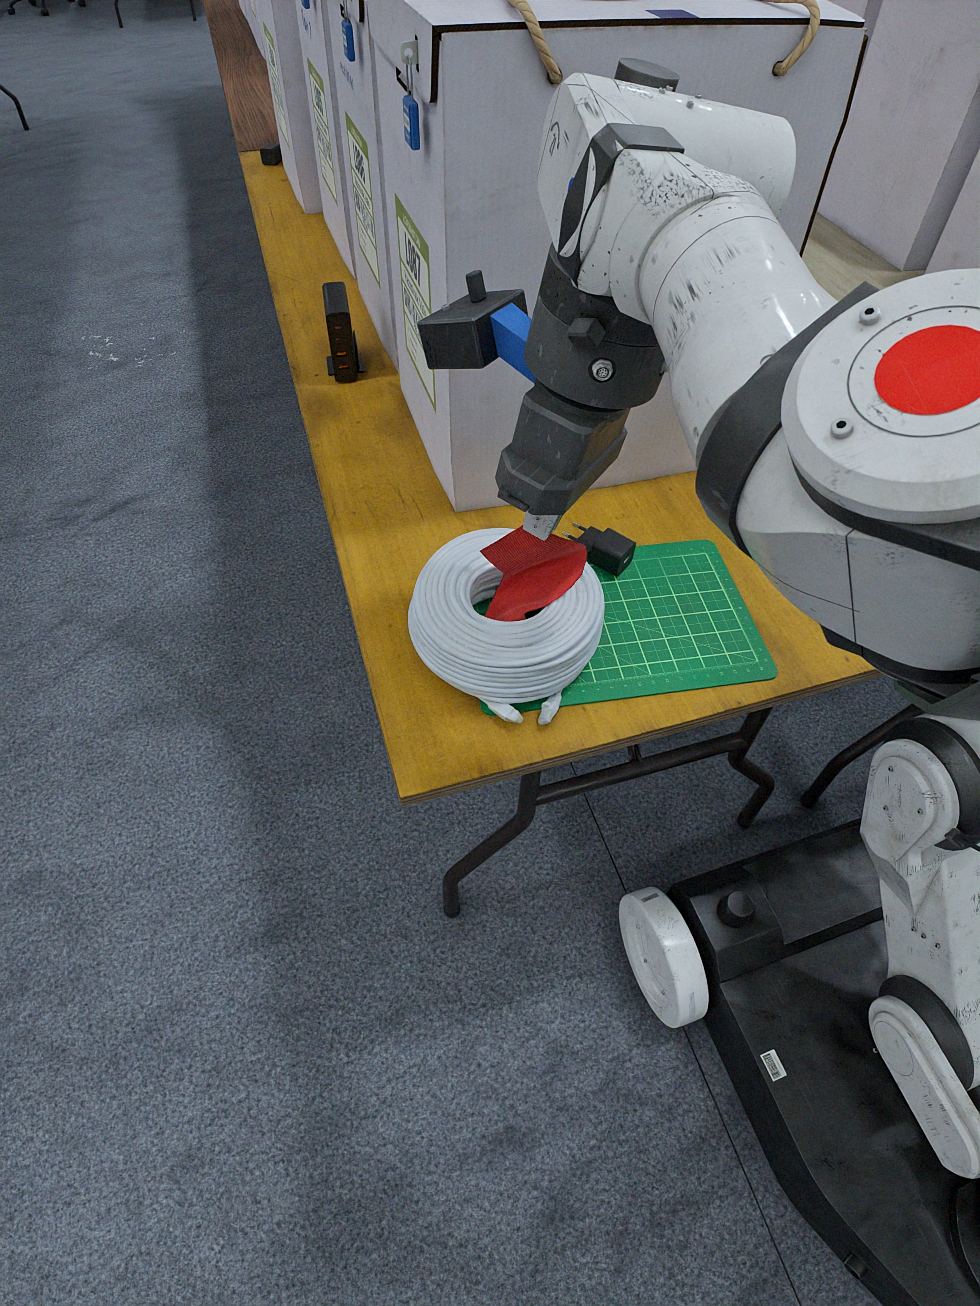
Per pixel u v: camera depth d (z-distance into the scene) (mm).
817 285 264
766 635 686
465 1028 1122
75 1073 1065
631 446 778
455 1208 976
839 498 186
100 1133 1018
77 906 1222
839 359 195
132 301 2522
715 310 264
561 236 341
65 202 3090
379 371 951
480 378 661
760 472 230
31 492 1881
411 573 726
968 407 171
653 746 1443
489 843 1055
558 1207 979
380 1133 1031
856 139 1196
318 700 1495
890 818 777
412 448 850
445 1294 916
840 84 547
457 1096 1063
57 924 1202
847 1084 929
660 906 1056
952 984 807
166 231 2890
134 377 2219
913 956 862
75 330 2397
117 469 1942
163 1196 973
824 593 241
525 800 962
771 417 225
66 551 1747
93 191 3167
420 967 1177
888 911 891
